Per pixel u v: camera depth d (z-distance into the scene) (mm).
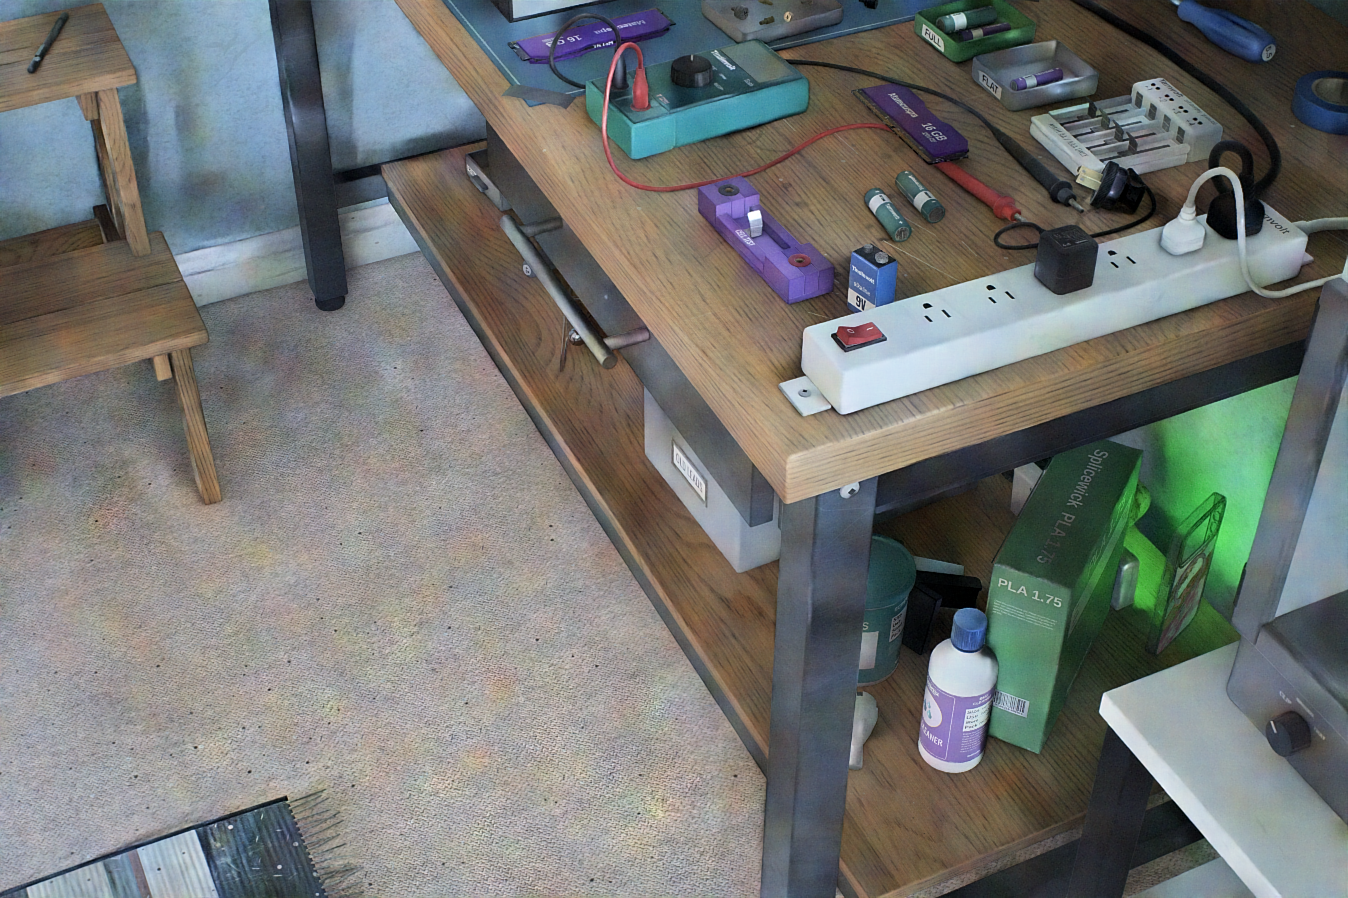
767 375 1138
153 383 2461
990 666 1607
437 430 2386
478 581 2173
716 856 1868
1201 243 1184
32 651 2084
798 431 1097
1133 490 1713
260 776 1946
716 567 1881
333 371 2481
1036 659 1622
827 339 1110
